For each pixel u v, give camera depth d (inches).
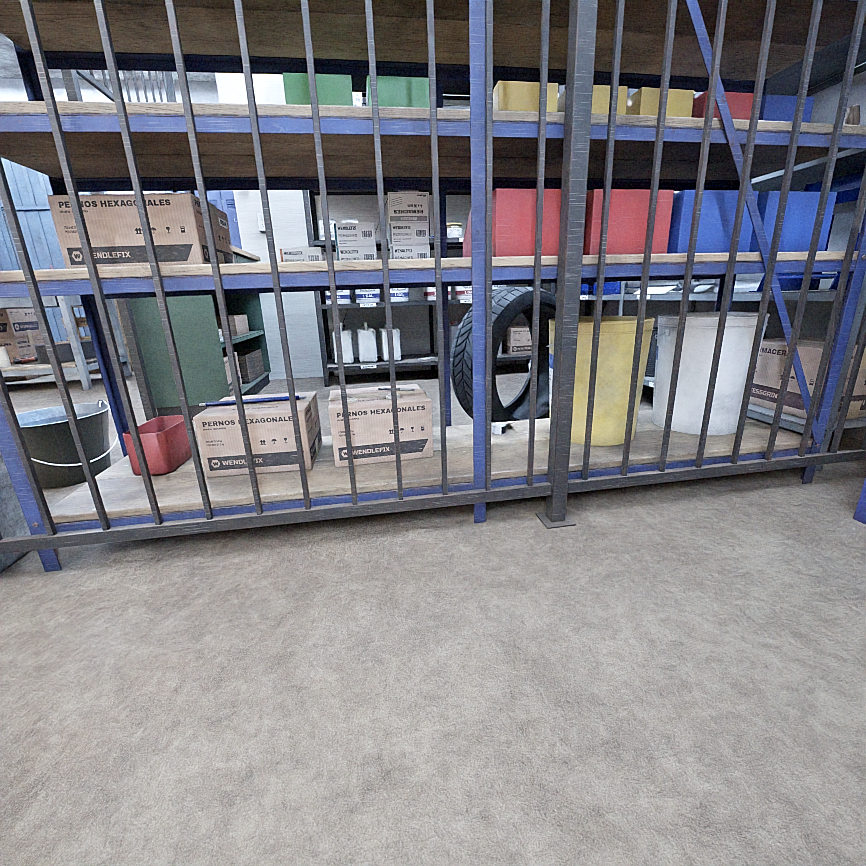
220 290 32.67
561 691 25.16
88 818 19.50
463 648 28.55
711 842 17.87
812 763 20.68
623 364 46.03
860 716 22.83
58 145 28.39
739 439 44.87
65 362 130.33
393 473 43.73
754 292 59.58
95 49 40.19
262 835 18.73
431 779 20.76
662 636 28.87
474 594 33.71
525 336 124.92
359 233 45.31
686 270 38.58
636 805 19.34
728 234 42.24
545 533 41.93
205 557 39.94
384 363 118.87
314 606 33.01
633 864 17.29
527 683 25.78
